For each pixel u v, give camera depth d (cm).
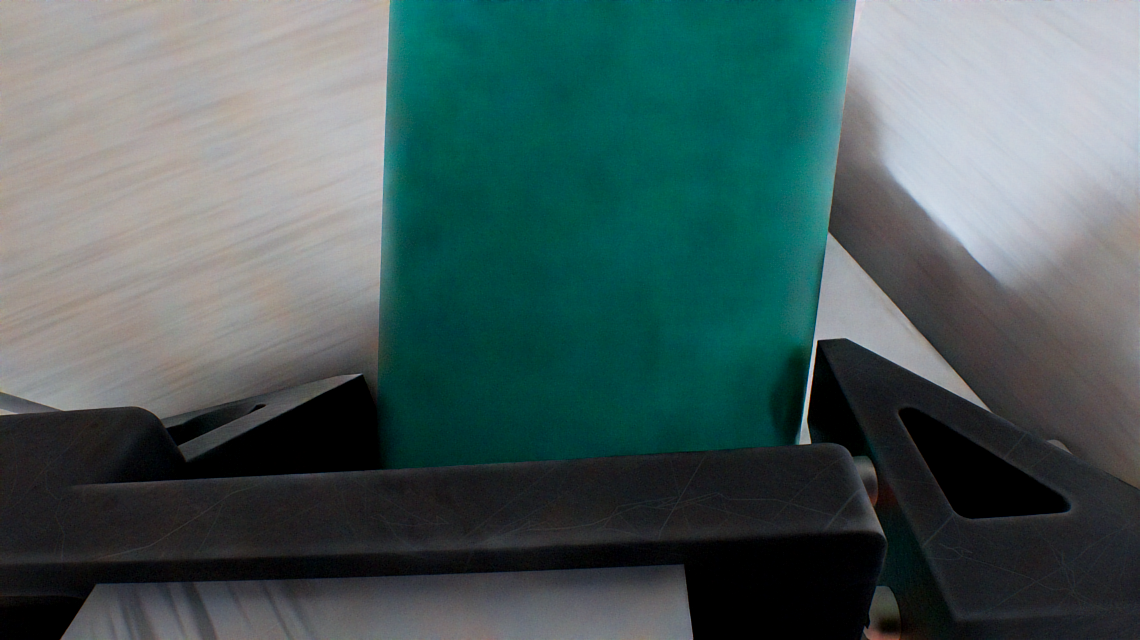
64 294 29.3
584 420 8.1
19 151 23.7
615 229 8.0
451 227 8.6
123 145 25.4
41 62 21.8
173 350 35.2
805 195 9.0
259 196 30.2
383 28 26.6
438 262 8.7
